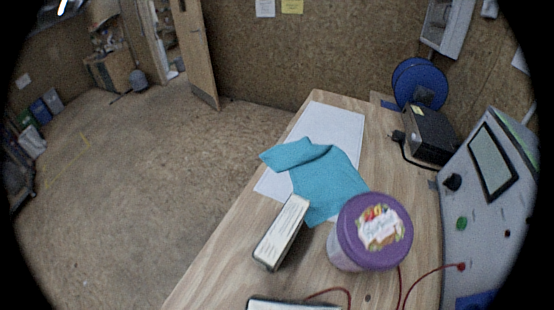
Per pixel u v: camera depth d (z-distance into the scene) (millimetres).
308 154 391
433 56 767
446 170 308
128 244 985
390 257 159
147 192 1331
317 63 1573
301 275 241
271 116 2067
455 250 190
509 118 157
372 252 167
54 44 2285
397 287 202
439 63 690
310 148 395
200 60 1818
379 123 522
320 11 1221
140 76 2658
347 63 1434
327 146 423
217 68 2171
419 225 276
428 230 264
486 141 185
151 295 759
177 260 954
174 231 1102
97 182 1377
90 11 2436
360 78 1466
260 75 1967
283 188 364
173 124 2034
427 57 789
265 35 1598
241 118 2055
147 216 1169
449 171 295
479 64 353
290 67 1734
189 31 1654
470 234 170
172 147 1734
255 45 1724
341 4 1103
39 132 1913
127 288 755
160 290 794
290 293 221
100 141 1872
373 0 963
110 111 2483
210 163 1568
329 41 1374
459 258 171
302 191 342
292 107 2072
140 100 2641
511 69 200
